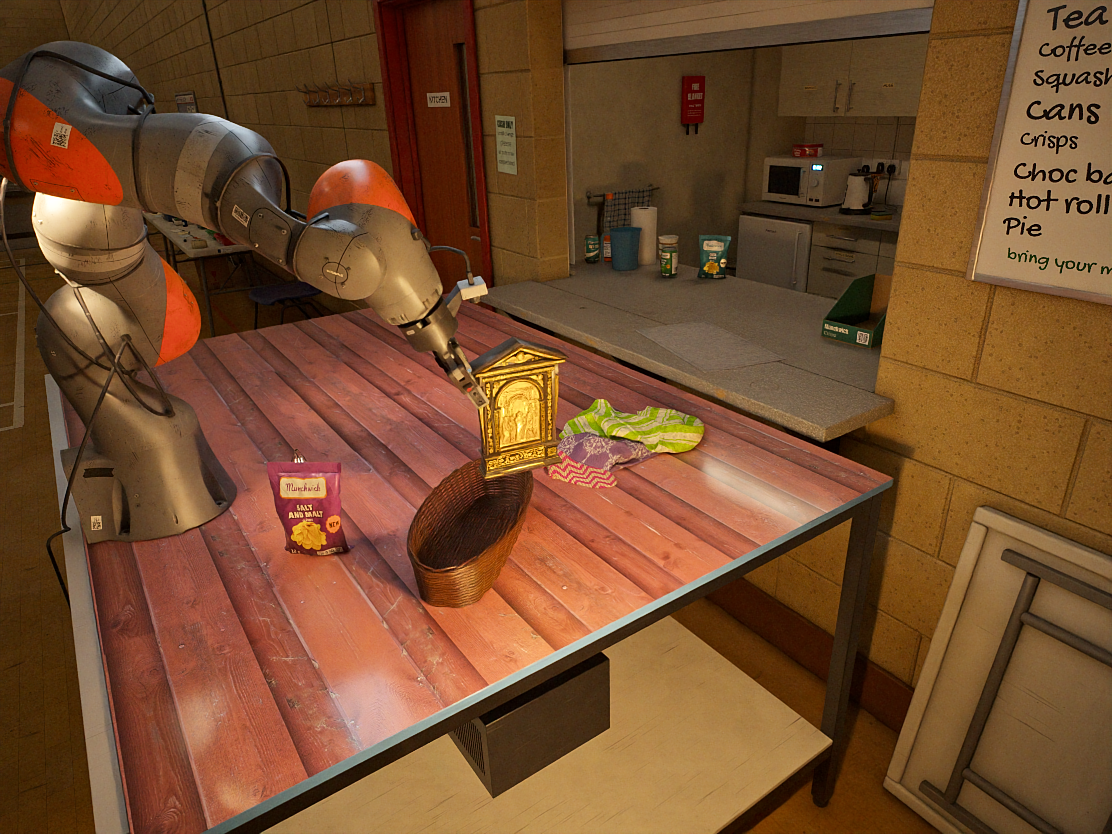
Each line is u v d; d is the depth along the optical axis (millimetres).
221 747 860
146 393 1268
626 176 4744
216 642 1028
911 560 1789
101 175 852
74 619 1090
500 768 1522
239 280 7241
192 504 1305
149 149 851
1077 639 1418
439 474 1468
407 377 1987
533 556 1196
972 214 1462
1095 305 1324
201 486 1321
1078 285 1327
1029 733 1520
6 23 19298
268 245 872
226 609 1095
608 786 1560
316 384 1959
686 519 1285
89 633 1059
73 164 839
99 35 13813
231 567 1194
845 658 1556
